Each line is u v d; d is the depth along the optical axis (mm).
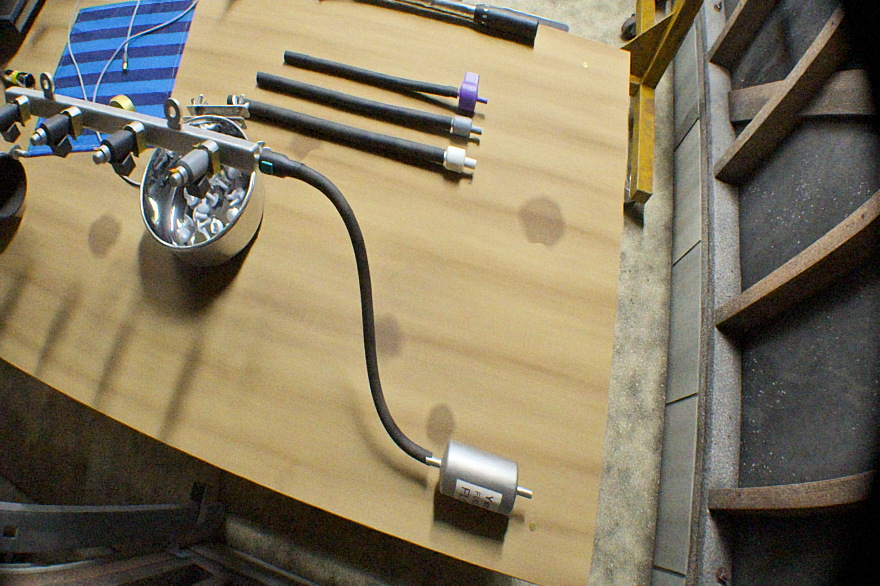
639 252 1511
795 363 915
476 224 584
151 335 541
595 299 554
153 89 651
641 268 1494
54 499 1271
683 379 1274
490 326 544
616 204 592
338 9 692
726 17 1477
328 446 504
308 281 561
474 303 553
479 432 509
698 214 1355
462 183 601
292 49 669
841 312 793
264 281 561
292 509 1281
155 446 1327
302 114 615
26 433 1328
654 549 1230
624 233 1531
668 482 1238
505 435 508
